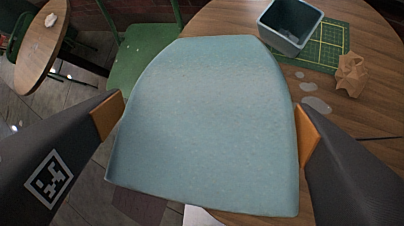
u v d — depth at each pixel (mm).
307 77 305
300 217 261
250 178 60
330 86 285
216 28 394
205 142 70
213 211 322
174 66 91
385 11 361
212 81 80
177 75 87
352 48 275
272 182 57
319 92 291
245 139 66
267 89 70
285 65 325
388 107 229
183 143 72
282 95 67
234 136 67
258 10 365
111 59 1494
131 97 90
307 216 256
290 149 59
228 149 66
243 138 66
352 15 281
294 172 56
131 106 87
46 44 710
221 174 63
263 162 60
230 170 63
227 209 58
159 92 85
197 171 66
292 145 60
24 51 839
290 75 318
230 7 391
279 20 320
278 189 55
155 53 772
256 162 61
